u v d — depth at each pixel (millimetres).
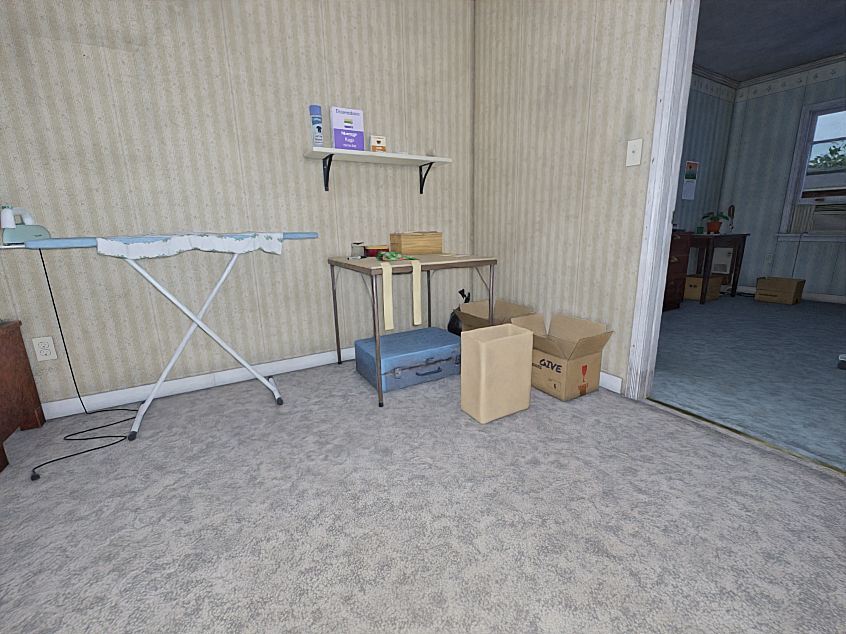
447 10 2457
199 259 2017
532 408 1820
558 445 1508
